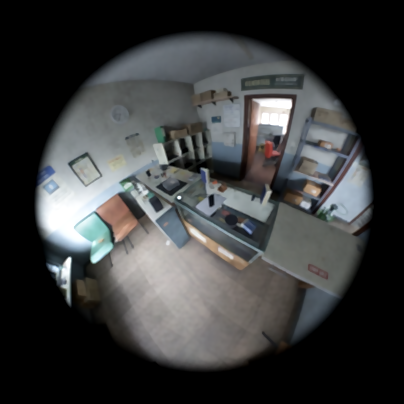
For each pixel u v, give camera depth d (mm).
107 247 1178
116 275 1242
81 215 1139
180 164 2254
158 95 1373
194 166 2560
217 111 1934
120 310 852
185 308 943
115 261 1431
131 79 897
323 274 355
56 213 788
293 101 978
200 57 776
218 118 2039
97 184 1254
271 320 694
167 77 1192
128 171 1634
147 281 1207
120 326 689
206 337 677
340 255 380
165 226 1125
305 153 1347
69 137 690
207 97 1642
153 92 1279
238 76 1185
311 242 522
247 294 986
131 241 1751
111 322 700
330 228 542
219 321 802
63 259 888
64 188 835
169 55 643
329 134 891
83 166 985
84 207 1160
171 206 1143
